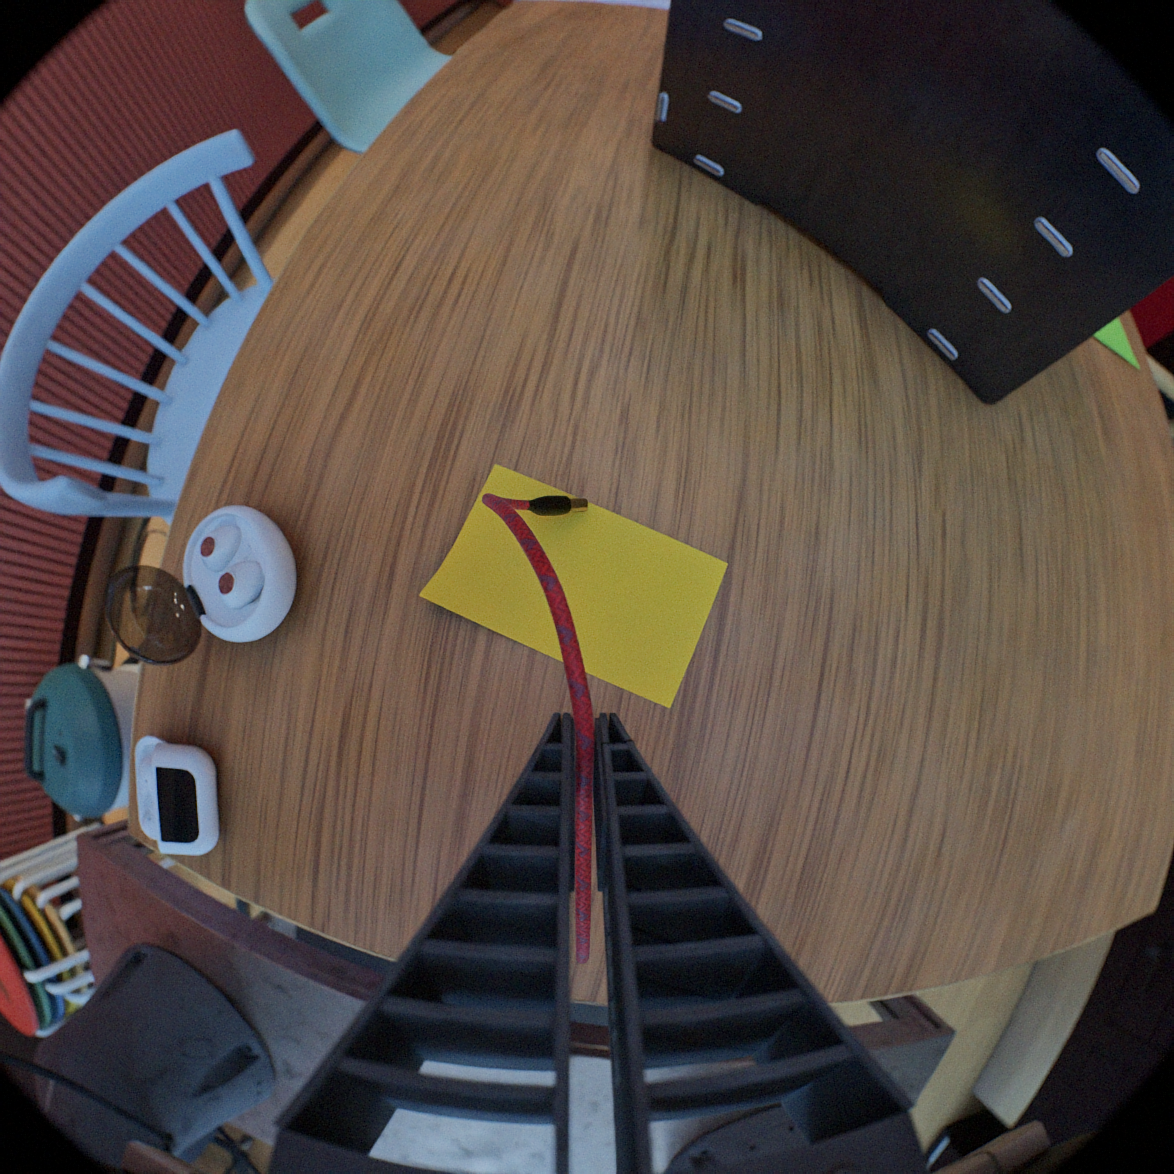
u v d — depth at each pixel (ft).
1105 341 0.879
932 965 0.619
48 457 1.142
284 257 3.762
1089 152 0.253
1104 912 0.604
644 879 0.239
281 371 0.802
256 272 1.778
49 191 1.207
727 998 0.195
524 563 0.741
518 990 0.183
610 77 1.000
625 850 0.233
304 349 0.810
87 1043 0.481
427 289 0.830
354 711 0.702
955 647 0.724
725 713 0.707
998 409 0.810
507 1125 0.931
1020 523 0.766
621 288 0.830
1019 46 0.201
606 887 0.241
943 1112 2.291
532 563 0.362
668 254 0.849
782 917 0.650
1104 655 0.719
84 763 1.867
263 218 3.795
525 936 0.212
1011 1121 1.553
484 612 0.719
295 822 0.669
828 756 0.695
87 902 0.998
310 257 0.855
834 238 0.807
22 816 1.883
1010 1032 2.382
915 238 0.656
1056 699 0.705
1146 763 0.670
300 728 0.696
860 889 0.655
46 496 0.829
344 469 0.766
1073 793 0.669
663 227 0.863
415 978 0.165
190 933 1.018
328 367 0.801
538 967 0.171
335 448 0.773
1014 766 0.685
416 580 0.736
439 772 0.689
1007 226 0.480
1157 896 0.590
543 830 0.264
